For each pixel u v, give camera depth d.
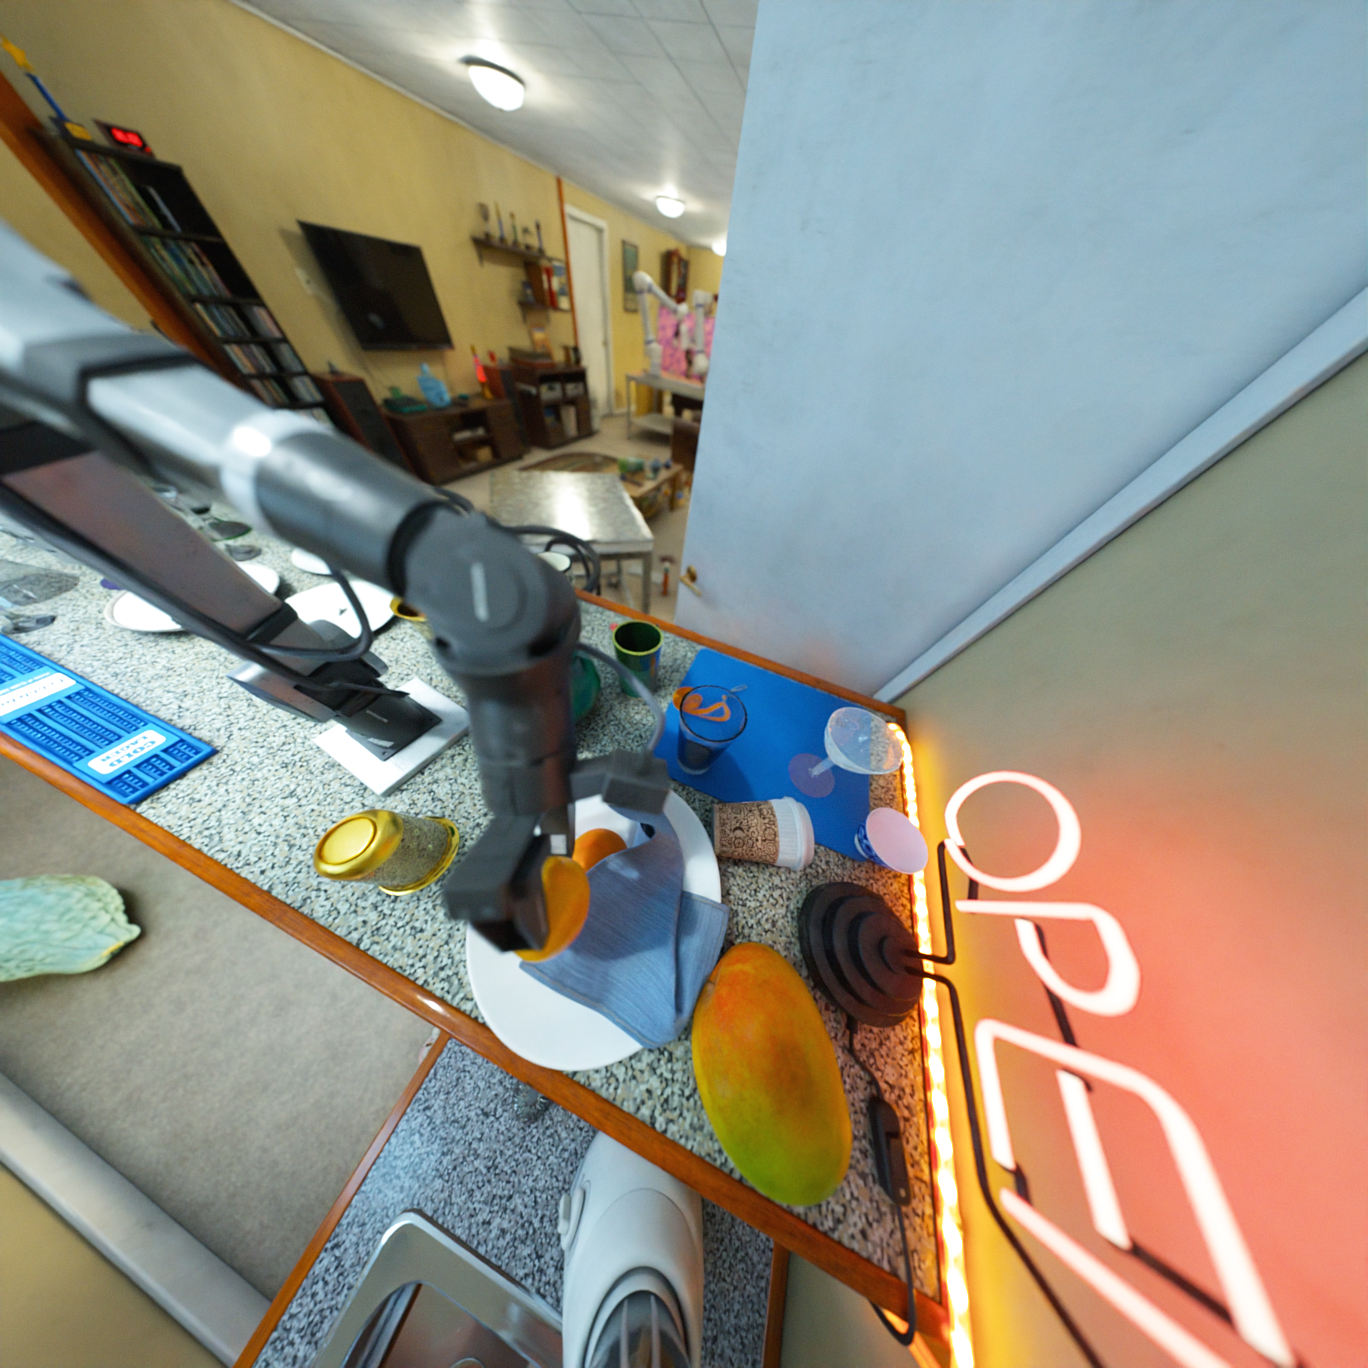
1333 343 0.244
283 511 0.113
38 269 0.106
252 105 1.792
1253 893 0.190
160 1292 0.628
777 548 0.763
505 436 3.492
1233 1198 0.162
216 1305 0.642
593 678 0.437
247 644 0.199
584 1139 0.415
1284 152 0.244
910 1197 0.251
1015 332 0.372
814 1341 0.320
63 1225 0.653
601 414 5.518
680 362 4.775
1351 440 0.224
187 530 0.207
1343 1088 0.149
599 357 4.971
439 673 0.520
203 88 1.662
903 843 0.411
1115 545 0.354
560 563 0.601
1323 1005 0.160
